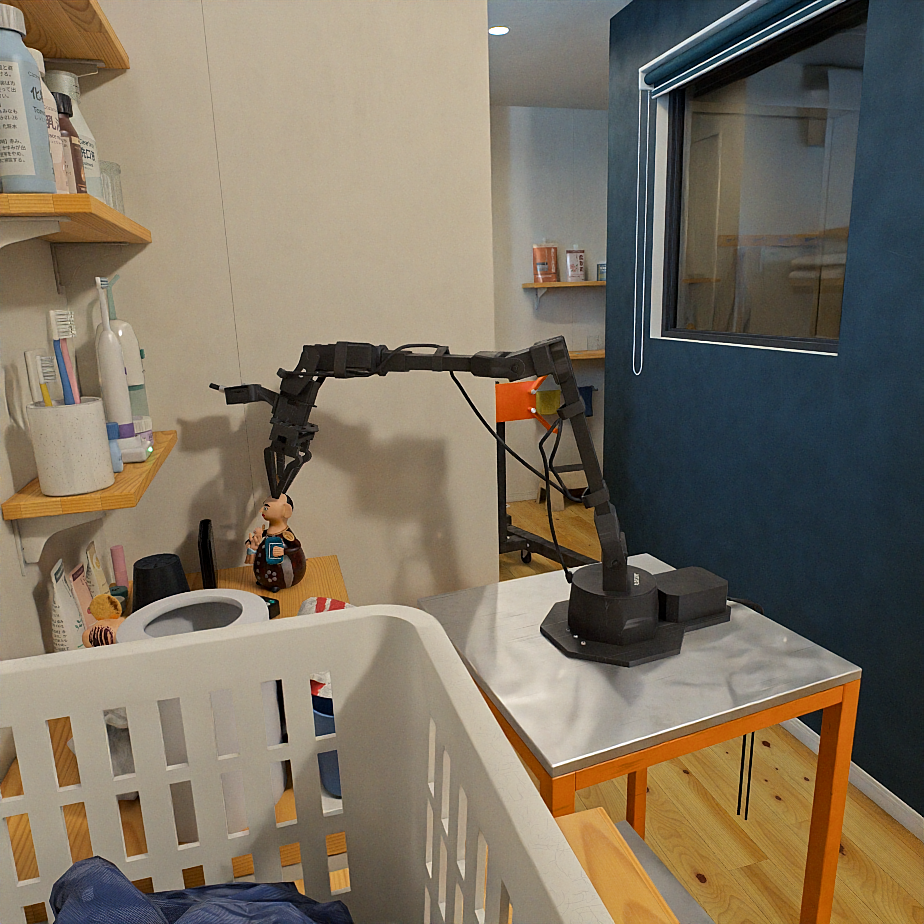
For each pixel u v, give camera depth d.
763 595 2.072
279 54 1.009
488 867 0.293
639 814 1.435
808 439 1.836
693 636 1.006
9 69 0.623
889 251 1.542
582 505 4.201
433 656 0.386
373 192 1.087
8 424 0.742
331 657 0.435
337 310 1.112
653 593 0.981
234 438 1.113
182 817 0.552
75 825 0.579
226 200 1.033
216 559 1.148
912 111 1.453
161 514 1.108
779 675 0.898
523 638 1.017
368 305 1.124
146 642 0.412
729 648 0.969
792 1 1.689
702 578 1.075
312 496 1.169
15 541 0.729
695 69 2.116
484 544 1.276
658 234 2.477
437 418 1.198
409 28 1.049
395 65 1.055
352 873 0.462
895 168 1.506
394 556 1.233
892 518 1.601
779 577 1.996
